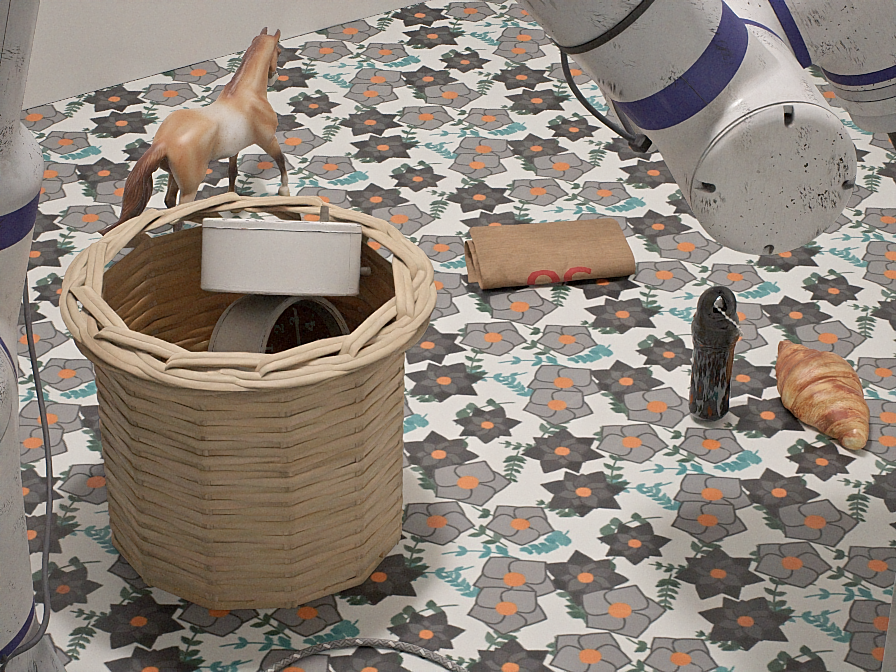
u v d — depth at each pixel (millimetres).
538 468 1714
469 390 1804
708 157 1289
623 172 2120
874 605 1580
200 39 2298
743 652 1535
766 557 1625
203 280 1550
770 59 1322
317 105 2232
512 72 2300
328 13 2378
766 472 1713
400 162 2132
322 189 2085
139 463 1528
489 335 1874
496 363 1838
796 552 1630
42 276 1947
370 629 1551
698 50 1279
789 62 1344
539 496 1684
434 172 2116
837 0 1413
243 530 1530
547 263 1940
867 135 2190
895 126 1475
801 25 1418
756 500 1683
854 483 1703
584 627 1556
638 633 1551
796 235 1323
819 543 1639
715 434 1756
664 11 1263
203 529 1529
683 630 1554
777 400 1797
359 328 1484
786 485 1700
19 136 1417
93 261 1556
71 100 2235
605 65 1281
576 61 1298
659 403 1791
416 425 1761
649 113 1304
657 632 1552
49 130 2179
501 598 1582
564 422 1767
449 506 1672
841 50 1448
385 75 2291
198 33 2294
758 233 1317
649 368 1834
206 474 1503
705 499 1683
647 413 1779
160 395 1487
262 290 1516
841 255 1993
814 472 1714
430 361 1839
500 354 1850
